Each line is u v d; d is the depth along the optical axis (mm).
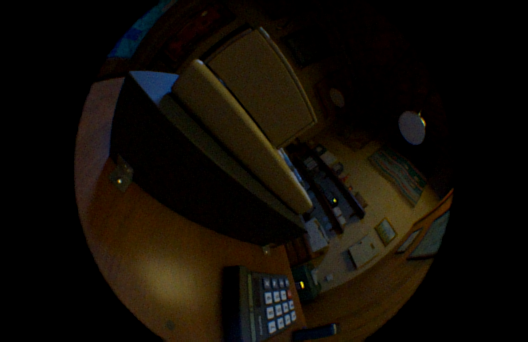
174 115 70
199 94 82
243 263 170
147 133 62
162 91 63
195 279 86
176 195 108
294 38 1324
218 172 102
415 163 714
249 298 95
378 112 1755
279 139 135
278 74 90
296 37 1307
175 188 102
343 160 1937
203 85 78
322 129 2807
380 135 1528
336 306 353
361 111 2147
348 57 1548
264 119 118
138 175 80
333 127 2608
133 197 74
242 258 177
